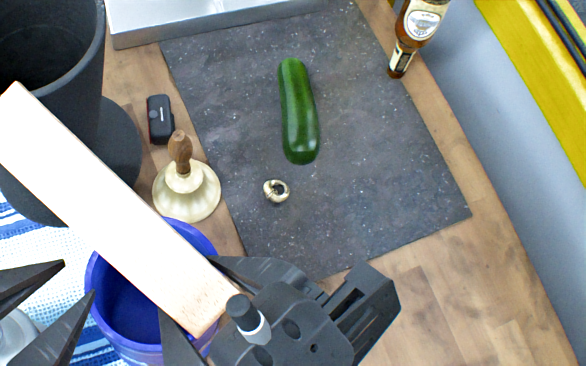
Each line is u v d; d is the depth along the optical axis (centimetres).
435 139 89.5
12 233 84.0
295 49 94.6
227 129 89.7
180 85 92.3
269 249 83.2
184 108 91.2
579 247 87.8
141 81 92.9
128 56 94.5
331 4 97.7
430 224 84.4
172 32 93.7
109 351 78.3
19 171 39.8
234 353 27.9
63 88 54.8
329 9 97.3
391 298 38.2
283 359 28.2
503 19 85.9
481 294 81.0
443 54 108.5
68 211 40.7
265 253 83.0
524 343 78.3
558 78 78.7
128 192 41.3
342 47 94.7
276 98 91.5
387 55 94.6
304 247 83.3
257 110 90.8
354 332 37.3
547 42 79.3
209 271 42.9
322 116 90.4
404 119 90.3
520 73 86.3
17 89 39.4
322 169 87.4
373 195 86.0
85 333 79.1
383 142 88.9
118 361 77.8
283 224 84.5
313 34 95.6
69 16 64.2
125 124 79.8
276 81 92.5
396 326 79.6
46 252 83.0
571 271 91.2
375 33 96.1
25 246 83.3
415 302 80.7
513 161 98.5
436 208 85.2
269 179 86.9
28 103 39.6
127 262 41.7
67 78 54.5
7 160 39.6
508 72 92.6
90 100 61.7
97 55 56.3
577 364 77.0
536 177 93.7
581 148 78.4
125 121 80.2
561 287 94.7
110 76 93.2
